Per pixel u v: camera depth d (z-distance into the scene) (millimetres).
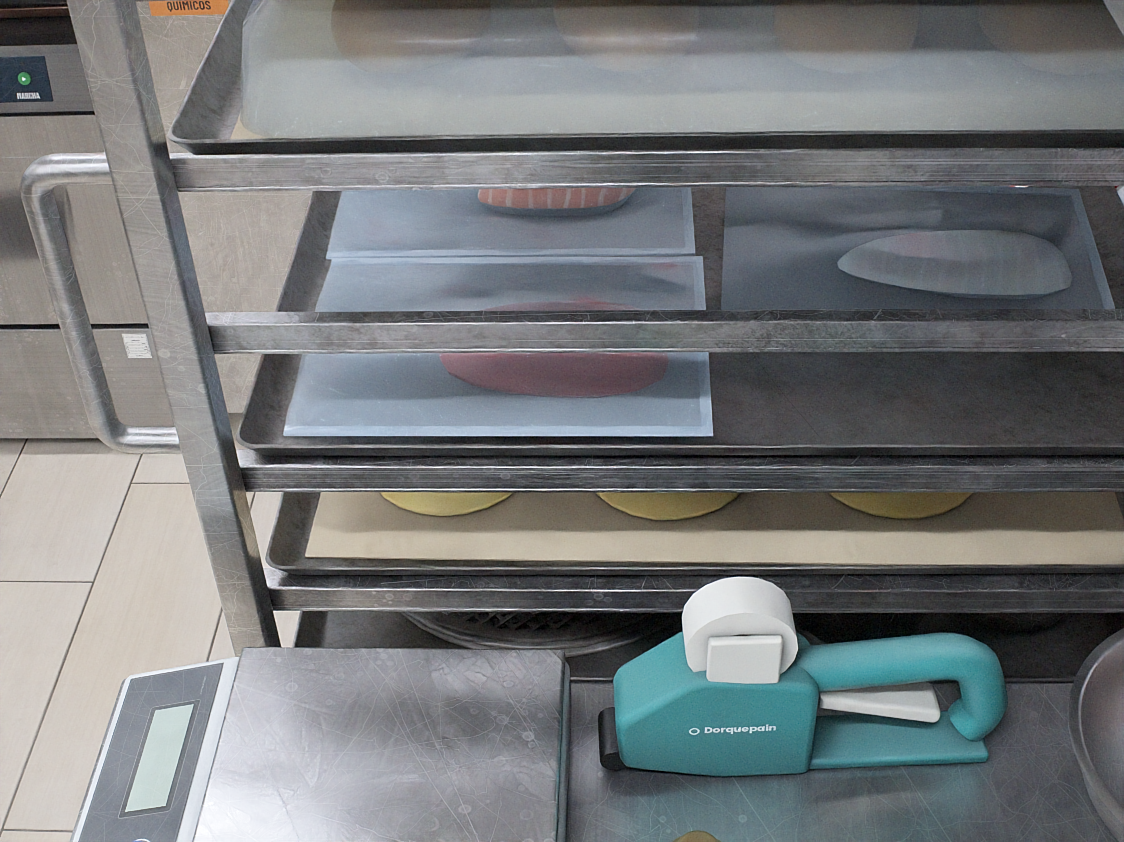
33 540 2209
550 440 919
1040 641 1057
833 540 991
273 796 761
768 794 813
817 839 790
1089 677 780
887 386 950
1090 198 1110
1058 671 1035
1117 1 368
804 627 1073
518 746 782
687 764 811
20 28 1949
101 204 2045
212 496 868
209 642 2044
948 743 826
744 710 782
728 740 798
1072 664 1039
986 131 744
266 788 765
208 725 812
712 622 750
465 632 1066
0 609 2102
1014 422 919
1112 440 904
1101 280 1001
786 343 814
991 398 938
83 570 2158
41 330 2195
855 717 842
